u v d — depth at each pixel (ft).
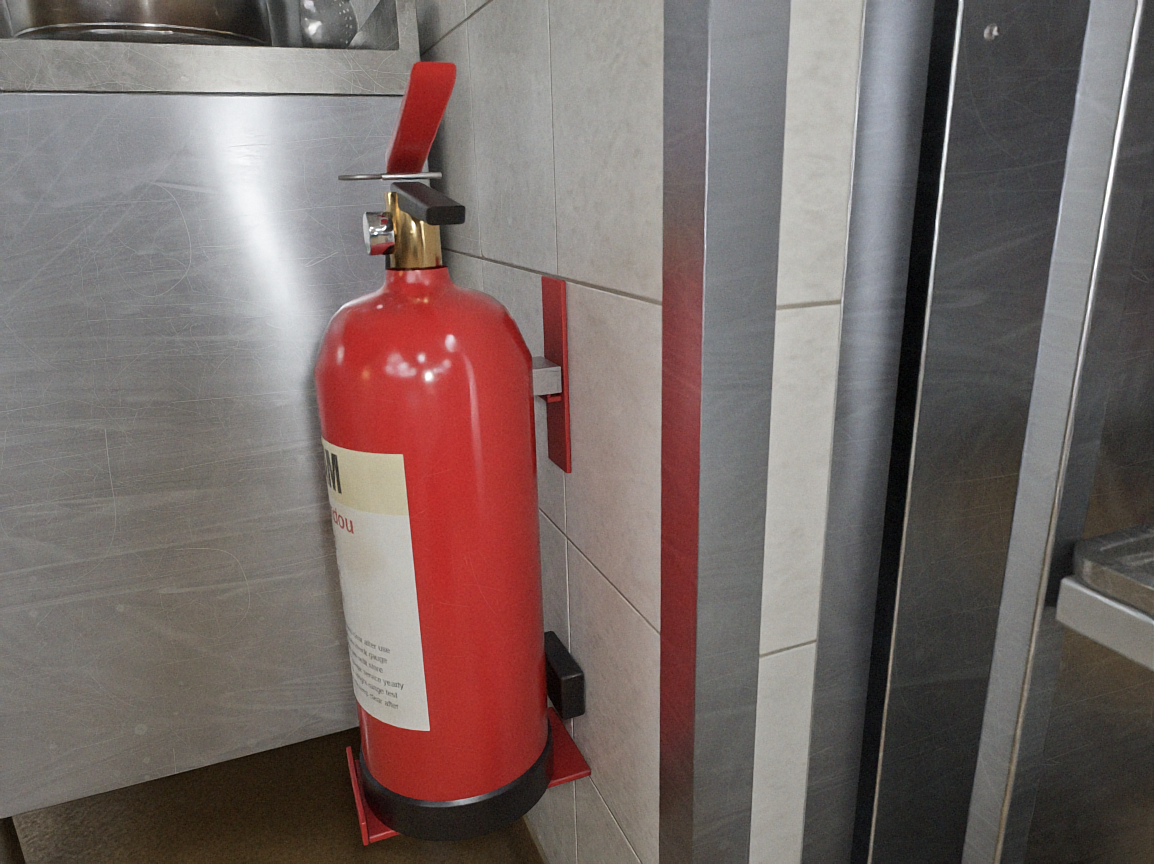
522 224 2.010
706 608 1.402
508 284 2.192
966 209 1.384
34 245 2.261
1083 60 1.147
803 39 1.184
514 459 1.699
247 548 2.717
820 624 1.517
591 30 1.485
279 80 2.375
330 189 2.511
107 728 2.707
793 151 1.228
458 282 2.724
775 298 1.280
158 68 2.256
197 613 2.714
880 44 1.225
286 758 3.634
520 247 2.050
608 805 2.010
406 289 1.645
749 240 1.233
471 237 2.484
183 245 2.400
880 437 1.445
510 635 1.790
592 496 1.815
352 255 2.590
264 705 2.895
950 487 1.558
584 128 1.576
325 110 2.443
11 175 2.198
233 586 2.735
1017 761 1.438
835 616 1.527
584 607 1.973
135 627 2.651
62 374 2.373
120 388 2.441
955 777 1.824
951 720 1.760
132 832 3.236
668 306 1.339
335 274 2.585
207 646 2.758
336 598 2.886
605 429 1.690
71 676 2.617
